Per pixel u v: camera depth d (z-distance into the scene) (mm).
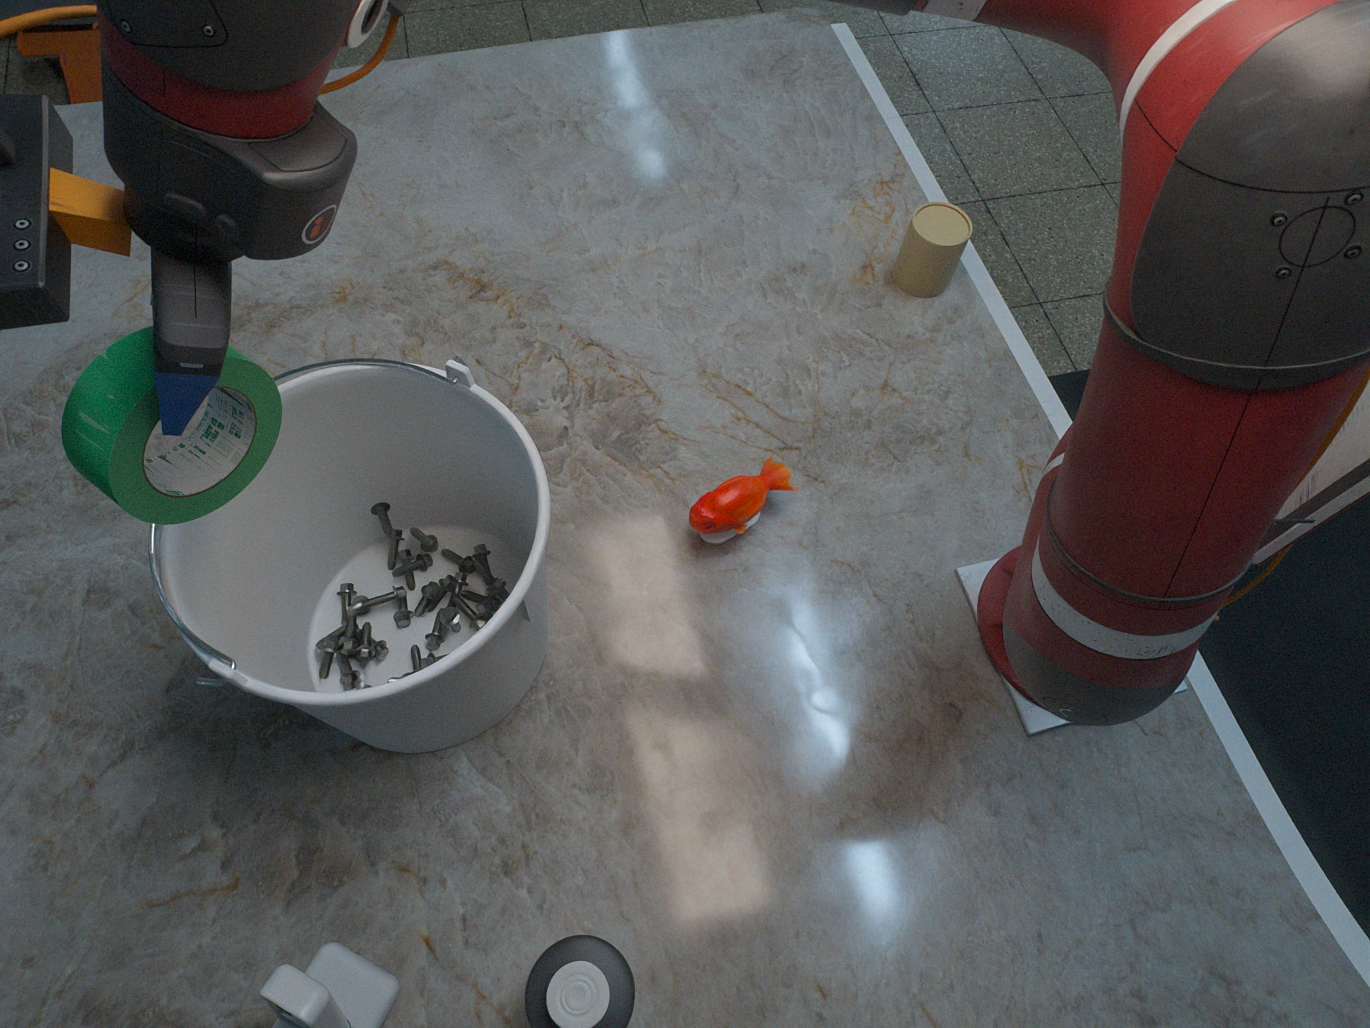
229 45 320
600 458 1067
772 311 1189
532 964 805
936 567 1014
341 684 917
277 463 810
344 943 806
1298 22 276
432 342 1142
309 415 798
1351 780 1786
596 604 975
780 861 855
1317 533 2063
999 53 2906
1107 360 373
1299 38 274
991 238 2489
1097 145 2703
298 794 868
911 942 825
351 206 1253
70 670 918
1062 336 2326
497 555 994
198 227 405
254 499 804
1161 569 433
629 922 825
